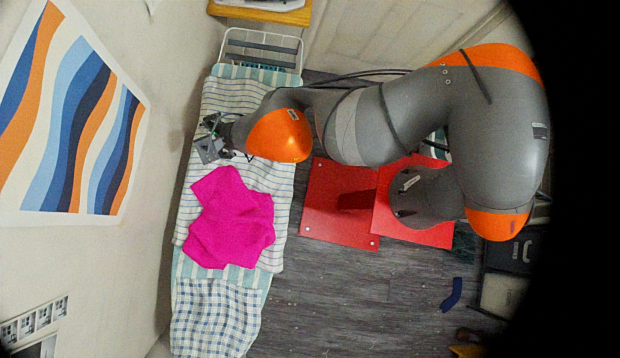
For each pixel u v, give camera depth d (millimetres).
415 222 877
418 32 1307
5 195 279
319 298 1628
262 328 1598
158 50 649
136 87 561
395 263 1660
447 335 1566
